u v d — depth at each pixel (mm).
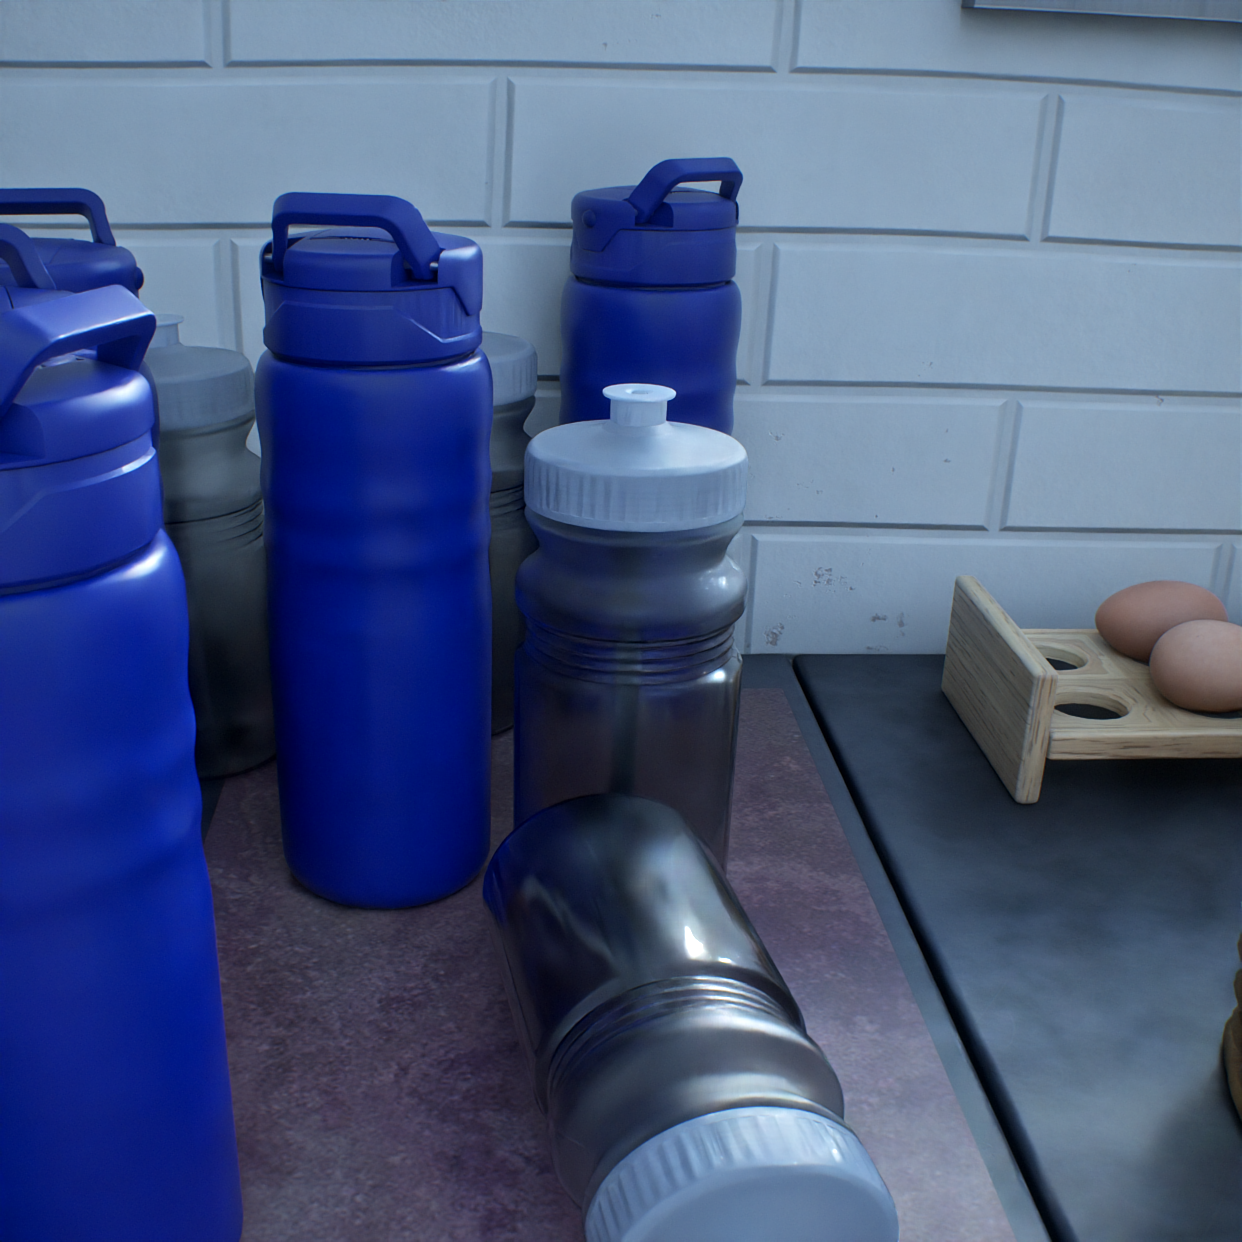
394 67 662
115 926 311
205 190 678
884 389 733
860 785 648
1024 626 787
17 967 304
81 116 662
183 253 689
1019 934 541
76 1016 312
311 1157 423
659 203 607
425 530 487
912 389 734
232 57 656
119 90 659
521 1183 416
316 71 661
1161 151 694
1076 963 524
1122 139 691
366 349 461
